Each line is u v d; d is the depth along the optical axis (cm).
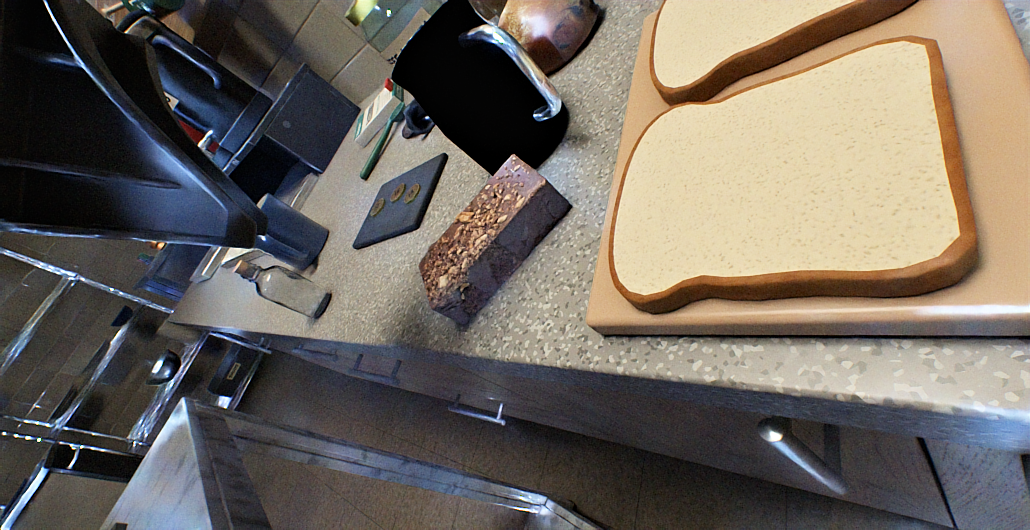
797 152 15.3
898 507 56.4
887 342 13.2
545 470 122.3
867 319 12.7
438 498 144.9
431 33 32.0
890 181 12.8
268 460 251.0
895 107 13.7
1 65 13.4
